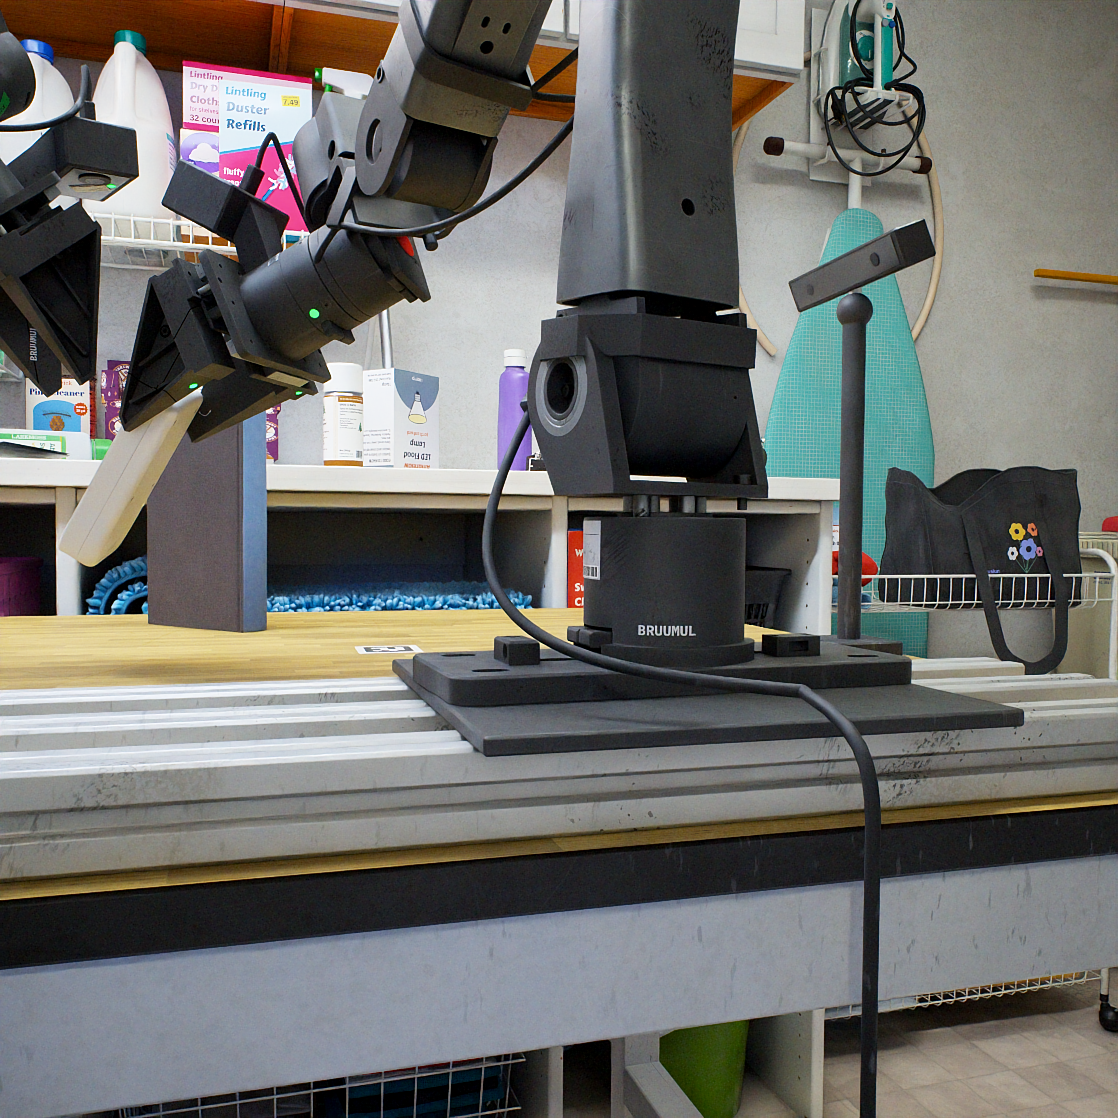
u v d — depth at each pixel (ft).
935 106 7.216
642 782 1.130
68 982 0.948
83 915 0.919
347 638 3.034
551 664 1.297
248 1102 4.621
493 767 1.063
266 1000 1.000
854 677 1.353
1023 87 7.425
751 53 5.612
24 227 2.099
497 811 1.066
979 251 7.368
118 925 0.928
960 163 7.294
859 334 2.700
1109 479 7.783
